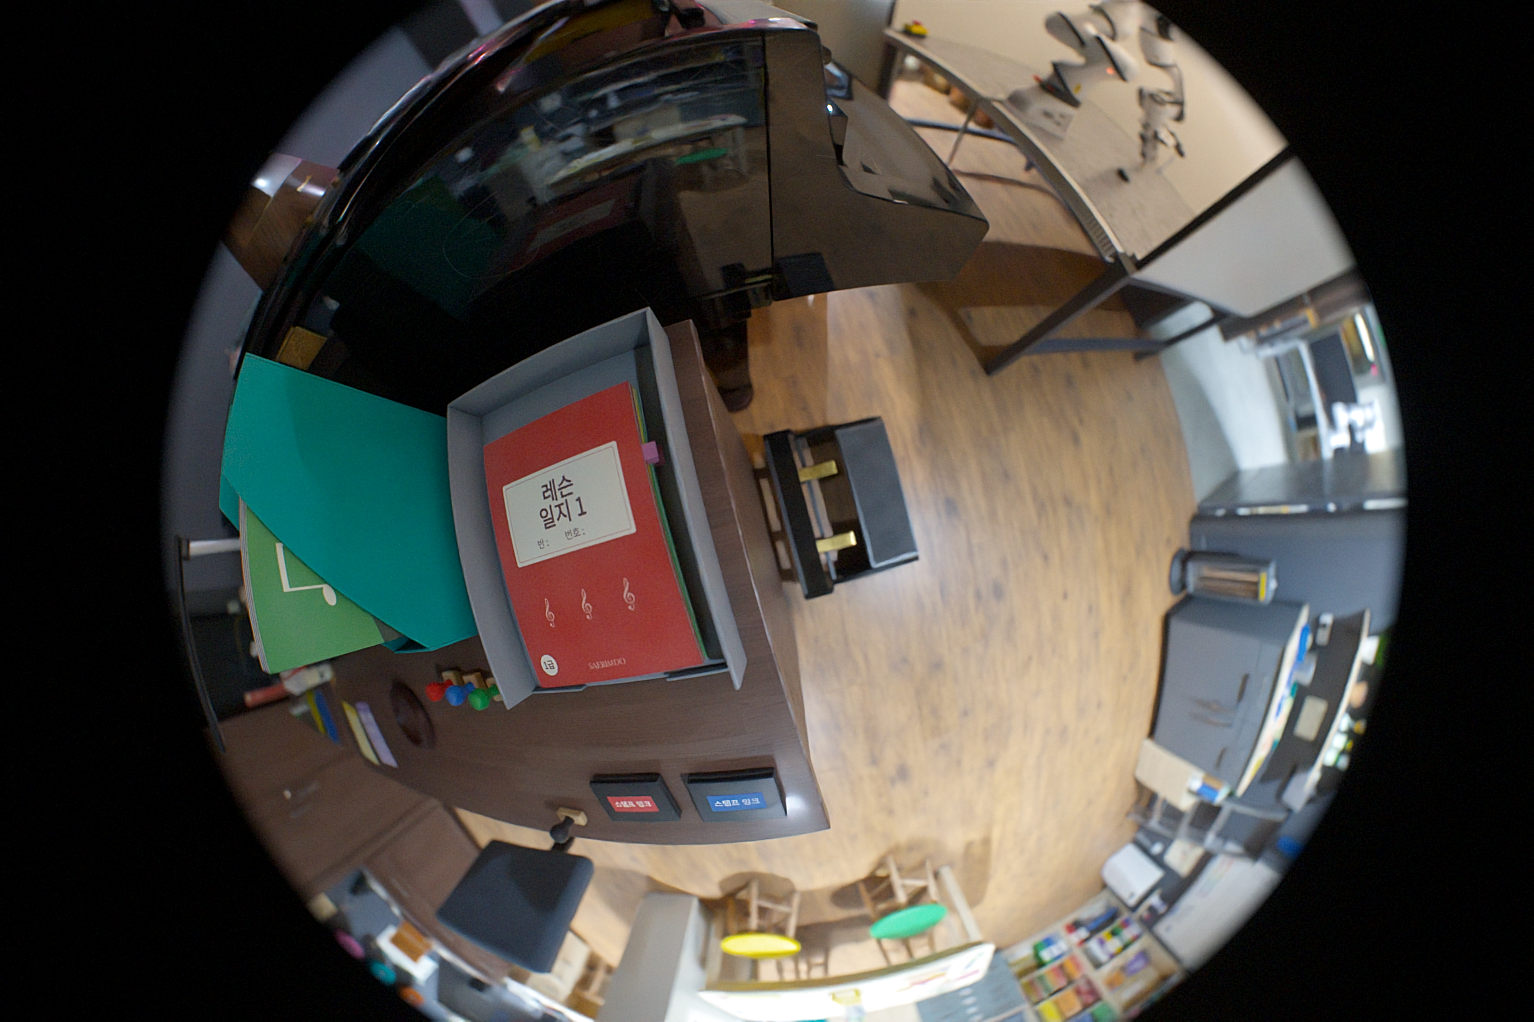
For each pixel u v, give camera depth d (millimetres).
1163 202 384
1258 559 552
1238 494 825
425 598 221
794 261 358
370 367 206
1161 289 422
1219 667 619
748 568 320
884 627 1049
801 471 850
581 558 285
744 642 318
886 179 275
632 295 340
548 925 243
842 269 390
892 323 1084
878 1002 423
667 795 299
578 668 281
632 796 293
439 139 96
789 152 198
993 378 1078
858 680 1043
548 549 285
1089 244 1113
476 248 177
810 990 447
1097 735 1024
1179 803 570
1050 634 1046
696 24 98
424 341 236
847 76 322
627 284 319
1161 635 1040
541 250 221
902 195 275
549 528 286
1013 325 1087
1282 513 457
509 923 209
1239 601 668
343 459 143
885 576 1055
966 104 1102
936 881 997
